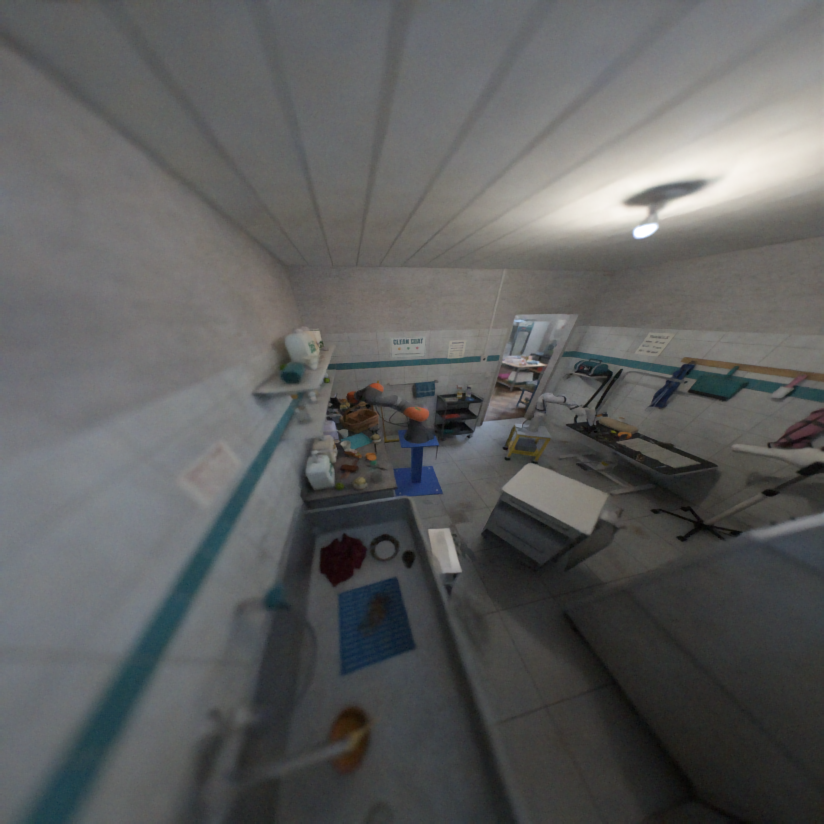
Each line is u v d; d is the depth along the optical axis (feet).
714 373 5.983
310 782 2.082
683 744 2.636
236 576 2.033
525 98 1.455
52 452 0.999
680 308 6.409
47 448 1.008
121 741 1.060
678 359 6.604
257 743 1.861
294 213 3.011
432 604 3.334
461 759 2.176
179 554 1.518
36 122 1.175
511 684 3.562
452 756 2.192
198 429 1.886
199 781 1.387
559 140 1.816
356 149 1.873
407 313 7.403
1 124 1.042
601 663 3.546
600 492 4.265
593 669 3.696
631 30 1.112
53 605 0.924
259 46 1.149
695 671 2.407
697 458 6.266
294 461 4.056
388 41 1.138
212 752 1.506
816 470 4.045
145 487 1.372
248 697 1.846
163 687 1.279
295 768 1.416
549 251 5.128
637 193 2.661
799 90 1.435
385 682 2.643
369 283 6.640
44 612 0.897
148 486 1.391
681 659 2.512
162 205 1.966
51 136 1.231
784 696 1.857
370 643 2.931
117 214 1.535
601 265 6.804
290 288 6.237
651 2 1.012
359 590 3.500
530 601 4.581
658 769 2.882
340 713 2.376
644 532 5.962
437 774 2.108
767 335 5.126
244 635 2.003
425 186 2.433
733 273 5.446
